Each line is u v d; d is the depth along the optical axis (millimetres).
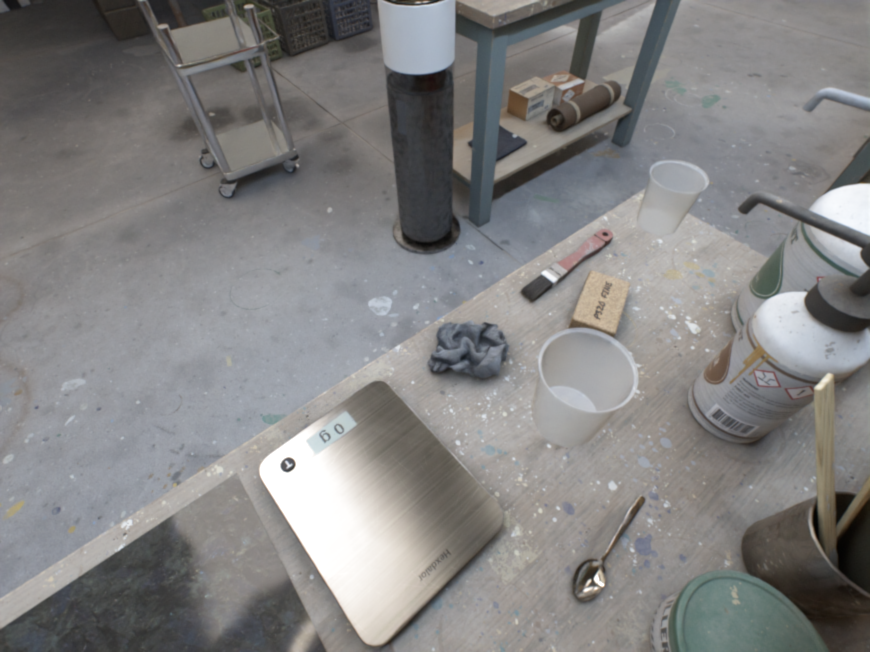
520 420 579
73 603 469
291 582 474
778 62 3073
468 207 2226
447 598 463
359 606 445
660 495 519
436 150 1676
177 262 2047
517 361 633
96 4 3586
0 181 2456
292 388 1640
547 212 2190
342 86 3023
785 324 431
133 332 1812
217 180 2417
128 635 450
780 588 435
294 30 3537
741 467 536
